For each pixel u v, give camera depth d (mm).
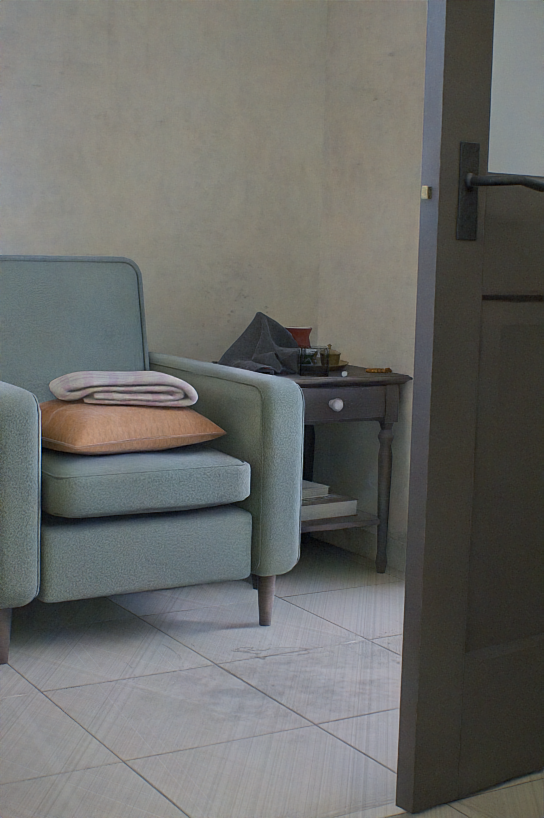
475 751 2214
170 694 2689
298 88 3942
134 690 2706
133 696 2670
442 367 2056
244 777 2283
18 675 2774
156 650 2969
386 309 3766
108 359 3384
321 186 4025
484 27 2029
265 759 2365
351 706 2646
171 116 3742
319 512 3653
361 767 2341
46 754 2357
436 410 2059
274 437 3046
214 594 3448
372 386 3597
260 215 3929
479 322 2097
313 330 4073
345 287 3940
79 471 2822
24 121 3524
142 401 2985
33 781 2239
